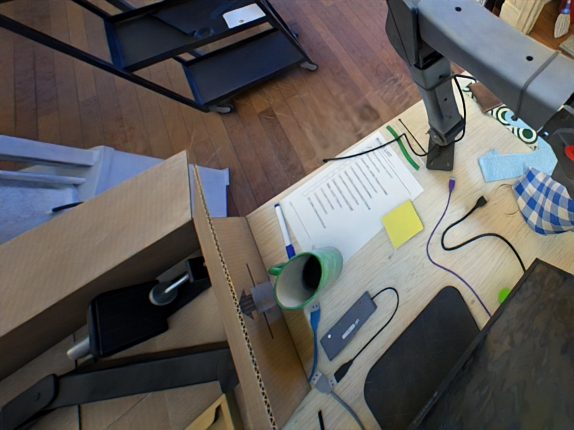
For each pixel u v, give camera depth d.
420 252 0.486
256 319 0.366
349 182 0.540
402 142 0.601
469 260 0.487
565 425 0.169
